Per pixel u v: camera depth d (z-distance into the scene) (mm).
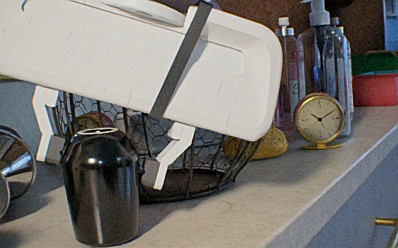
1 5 311
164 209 409
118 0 315
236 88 340
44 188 518
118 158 320
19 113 723
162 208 412
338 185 470
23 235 366
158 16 318
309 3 1060
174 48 334
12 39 313
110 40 324
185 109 334
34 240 353
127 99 328
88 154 317
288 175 497
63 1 320
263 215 373
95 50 322
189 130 343
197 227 357
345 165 522
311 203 400
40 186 529
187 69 334
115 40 325
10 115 709
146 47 331
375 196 699
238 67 343
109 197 319
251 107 342
